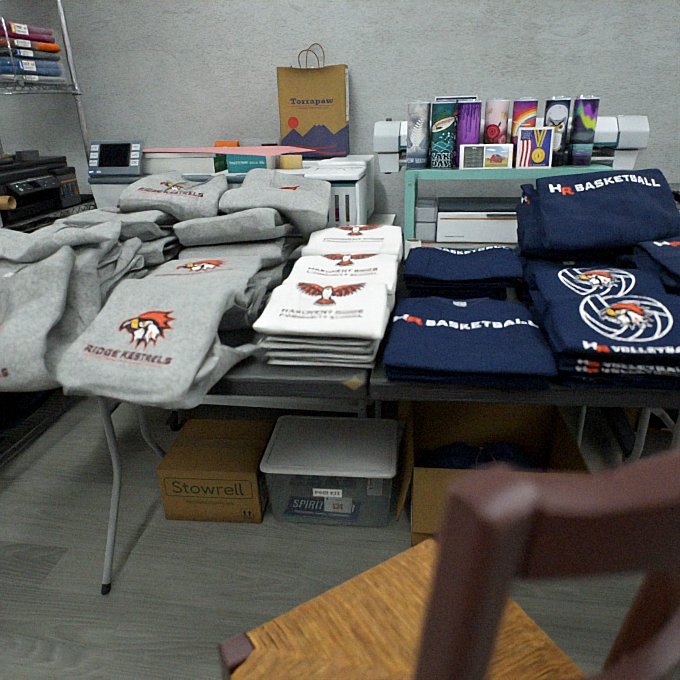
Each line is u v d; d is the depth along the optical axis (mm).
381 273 1319
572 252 1531
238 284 1224
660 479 303
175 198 1642
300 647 828
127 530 1768
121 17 2267
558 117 1699
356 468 1666
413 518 1570
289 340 1132
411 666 801
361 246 1498
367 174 2057
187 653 1365
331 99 2114
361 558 1633
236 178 1884
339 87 2091
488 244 1884
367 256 1405
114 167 1954
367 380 1097
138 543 1714
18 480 2022
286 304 1175
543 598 1485
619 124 1780
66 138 2503
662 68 2039
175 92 2349
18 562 1655
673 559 323
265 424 1952
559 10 2020
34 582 1583
